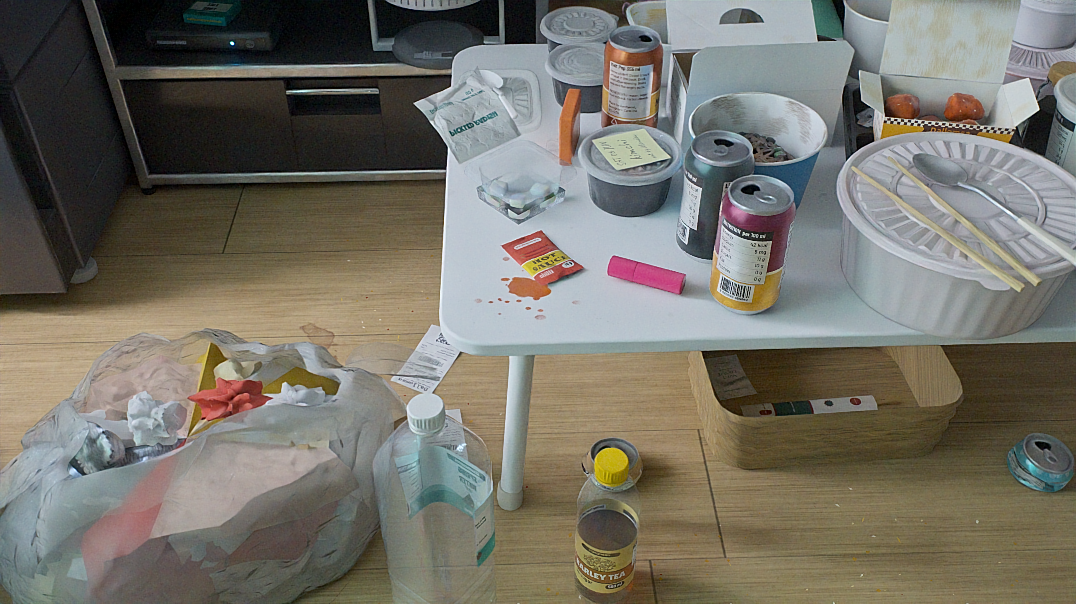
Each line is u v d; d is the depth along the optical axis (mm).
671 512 1180
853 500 1194
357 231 1590
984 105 1102
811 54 1091
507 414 1086
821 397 1312
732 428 1181
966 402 1313
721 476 1221
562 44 1285
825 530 1162
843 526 1166
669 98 1217
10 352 1384
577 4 1634
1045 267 865
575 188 1117
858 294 974
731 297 942
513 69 1322
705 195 956
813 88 1126
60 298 1469
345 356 1377
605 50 1131
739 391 1314
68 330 1417
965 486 1210
